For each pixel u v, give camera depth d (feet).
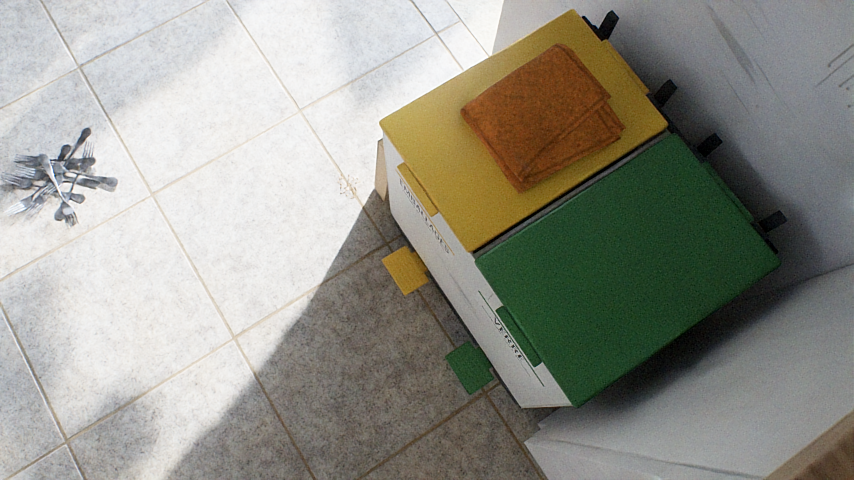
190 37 4.506
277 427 3.809
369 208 4.182
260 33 4.521
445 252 3.057
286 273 4.060
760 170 2.697
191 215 4.156
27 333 3.942
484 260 2.543
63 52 4.463
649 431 2.041
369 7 4.588
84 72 4.423
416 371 3.906
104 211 4.157
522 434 3.814
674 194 2.626
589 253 2.555
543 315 2.486
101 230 4.122
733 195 2.644
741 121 2.636
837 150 2.288
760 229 2.606
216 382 3.875
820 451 1.061
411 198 3.063
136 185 4.207
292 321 3.979
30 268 4.050
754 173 2.741
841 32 2.020
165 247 4.096
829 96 2.192
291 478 3.734
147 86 4.400
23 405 3.828
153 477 3.728
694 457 1.552
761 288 3.157
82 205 4.166
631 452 1.946
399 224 3.888
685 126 2.981
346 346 3.941
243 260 4.079
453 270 3.141
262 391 3.867
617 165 2.714
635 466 1.804
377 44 4.508
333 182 4.227
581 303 2.501
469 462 3.769
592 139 2.645
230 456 3.763
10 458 3.747
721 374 2.144
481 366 3.736
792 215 2.677
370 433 3.806
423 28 4.546
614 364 2.439
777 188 2.667
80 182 4.188
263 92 4.398
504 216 2.593
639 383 2.944
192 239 4.113
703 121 2.848
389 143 2.811
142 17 4.545
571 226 2.584
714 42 2.525
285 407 3.841
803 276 2.829
